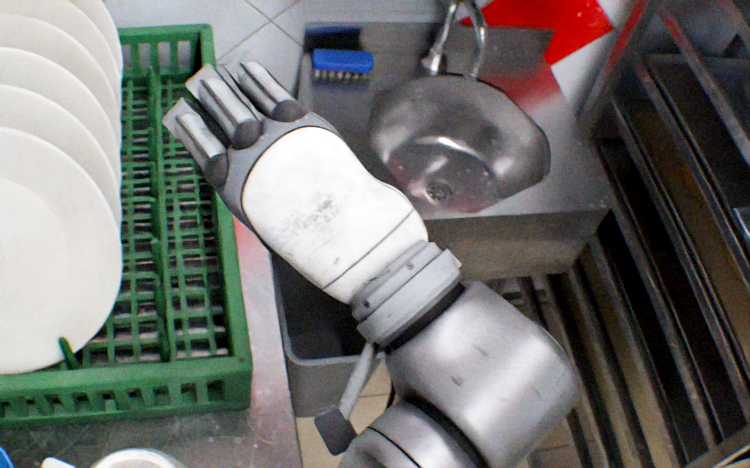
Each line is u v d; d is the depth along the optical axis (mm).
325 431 422
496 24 1144
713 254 1078
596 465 1738
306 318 1748
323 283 398
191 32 940
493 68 1164
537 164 1105
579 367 1420
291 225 379
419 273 381
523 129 1137
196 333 791
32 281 700
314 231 382
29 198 666
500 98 1144
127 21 997
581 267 1427
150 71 918
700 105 1116
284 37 1089
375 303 385
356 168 385
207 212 883
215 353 781
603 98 1218
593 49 1235
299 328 1778
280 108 372
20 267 690
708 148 1059
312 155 373
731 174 1037
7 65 684
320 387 1517
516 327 385
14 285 696
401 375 387
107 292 714
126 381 660
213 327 798
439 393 369
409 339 388
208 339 793
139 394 738
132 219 857
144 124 964
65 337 723
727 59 1183
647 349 1194
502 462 366
